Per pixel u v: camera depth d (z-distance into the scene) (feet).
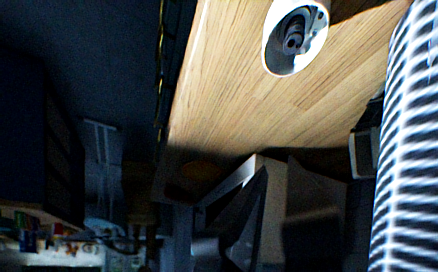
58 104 4.210
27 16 2.789
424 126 0.519
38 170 3.499
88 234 12.526
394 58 0.601
